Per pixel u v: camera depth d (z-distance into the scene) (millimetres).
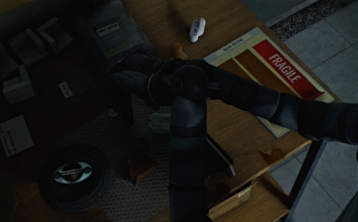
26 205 1127
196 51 1337
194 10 1416
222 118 1223
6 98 1249
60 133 1223
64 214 1111
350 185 1940
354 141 885
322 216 1880
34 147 1206
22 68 1265
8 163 1186
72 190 1088
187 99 798
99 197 1067
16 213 1118
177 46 1253
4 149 1205
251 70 1288
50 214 1113
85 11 1412
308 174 1502
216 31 1371
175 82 801
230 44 1338
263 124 1208
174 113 809
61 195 1077
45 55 1351
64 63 1338
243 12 1403
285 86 1256
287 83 1262
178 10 1419
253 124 1209
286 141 1180
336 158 2004
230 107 1238
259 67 1291
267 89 973
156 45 1355
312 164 1437
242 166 1152
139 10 1427
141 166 1114
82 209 1058
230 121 1217
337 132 903
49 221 1104
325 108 957
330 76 2217
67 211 1058
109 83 926
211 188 1127
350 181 1949
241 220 1735
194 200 813
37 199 1134
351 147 2026
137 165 1118
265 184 1802
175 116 809
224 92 956
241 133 1198
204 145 820
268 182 1805
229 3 1424
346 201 1907
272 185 1798
